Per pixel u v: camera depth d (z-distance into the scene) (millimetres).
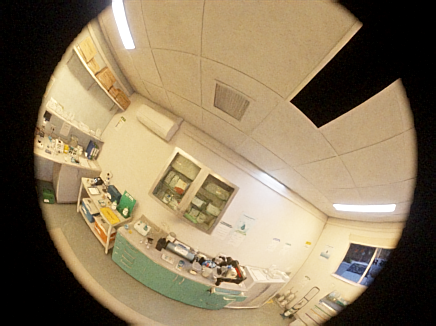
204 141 1645
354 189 586
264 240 1463
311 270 1067
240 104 770
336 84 237
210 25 277
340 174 639
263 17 168
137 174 1369
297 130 655
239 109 813
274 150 1052
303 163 916
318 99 368
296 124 619
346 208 913
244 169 1628
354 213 837
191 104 1131
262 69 432
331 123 408
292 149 861
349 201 772
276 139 888
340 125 378
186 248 1175
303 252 1484
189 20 252
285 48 266
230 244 1378
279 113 635
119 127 1434
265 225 1522
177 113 1577
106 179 1145
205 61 534
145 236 932
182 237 1296
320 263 1029
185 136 1614
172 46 462
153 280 577
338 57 135
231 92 695
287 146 873
